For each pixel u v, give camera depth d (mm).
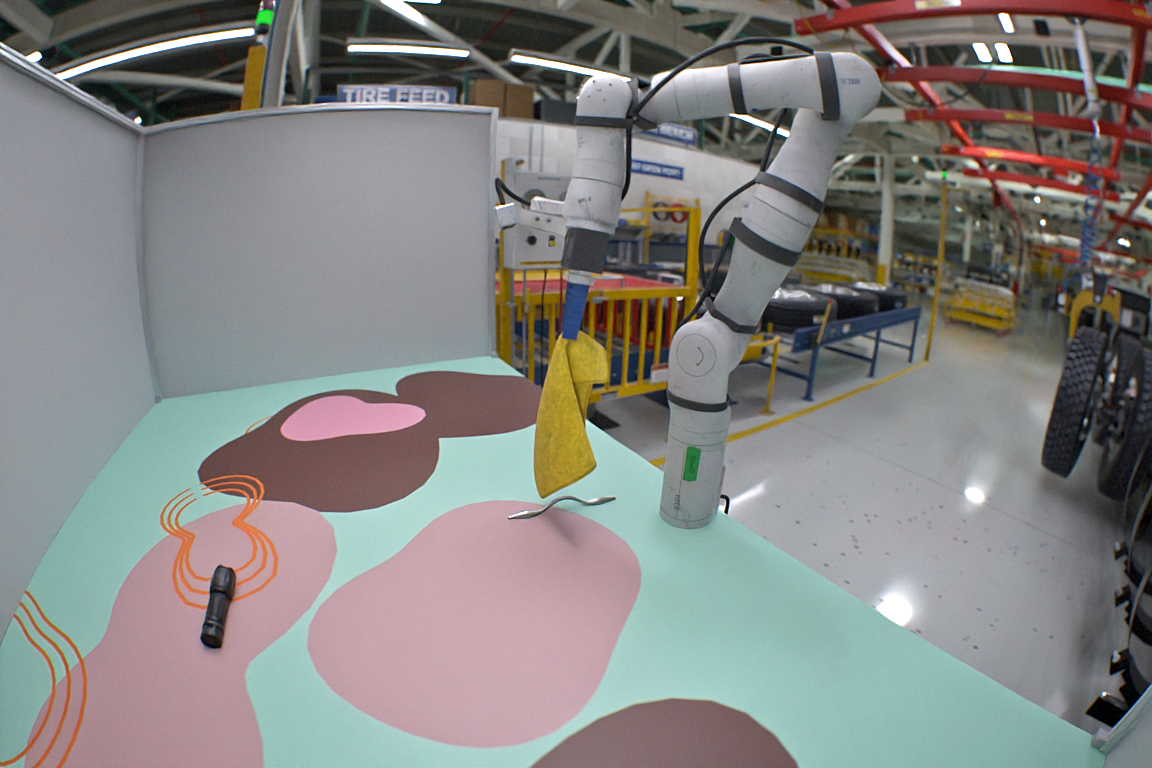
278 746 265
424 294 1474
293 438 927
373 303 1393
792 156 511
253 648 377
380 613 484
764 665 418
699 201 6191
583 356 625
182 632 355
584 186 552
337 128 1170
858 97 405
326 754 276
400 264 1405
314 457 854
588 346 630
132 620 331
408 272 1426
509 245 1907
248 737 261
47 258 439
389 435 985
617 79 505
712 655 442
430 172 1367
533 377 2239
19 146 264
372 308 1396
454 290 1523
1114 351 2017
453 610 508
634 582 575
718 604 525
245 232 1113
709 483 669
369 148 1243
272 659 371
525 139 4777
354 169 1240
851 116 430
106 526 476
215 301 1112
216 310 1121
